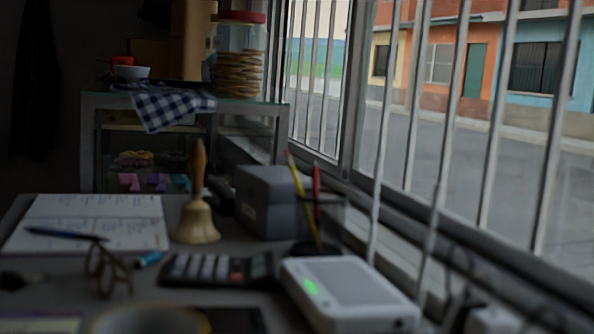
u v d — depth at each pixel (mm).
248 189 962
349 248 912
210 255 786
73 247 791
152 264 773
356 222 984
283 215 912
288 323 630
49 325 573
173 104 1159
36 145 2739
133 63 1769
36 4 2680
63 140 2905
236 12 1222
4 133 2813
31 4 2677
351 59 1162
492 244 761
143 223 930
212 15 1378
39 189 2917
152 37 2937
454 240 835
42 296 646
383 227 966
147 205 1043
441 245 823
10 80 2774
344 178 1210
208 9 1751
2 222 900
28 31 2694
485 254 780
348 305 618
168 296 675
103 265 680
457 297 497
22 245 782
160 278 727
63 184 2948
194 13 1738
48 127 2774
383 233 930
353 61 1162
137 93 1147
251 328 591
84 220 920
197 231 877
